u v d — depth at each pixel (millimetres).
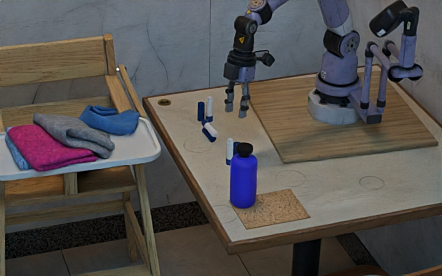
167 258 3545
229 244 2346
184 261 3532
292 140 2711
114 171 2950
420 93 2937
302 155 2648
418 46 2908
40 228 3511
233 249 2351
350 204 2487
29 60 2971
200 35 3360
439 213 2499
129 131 2742
